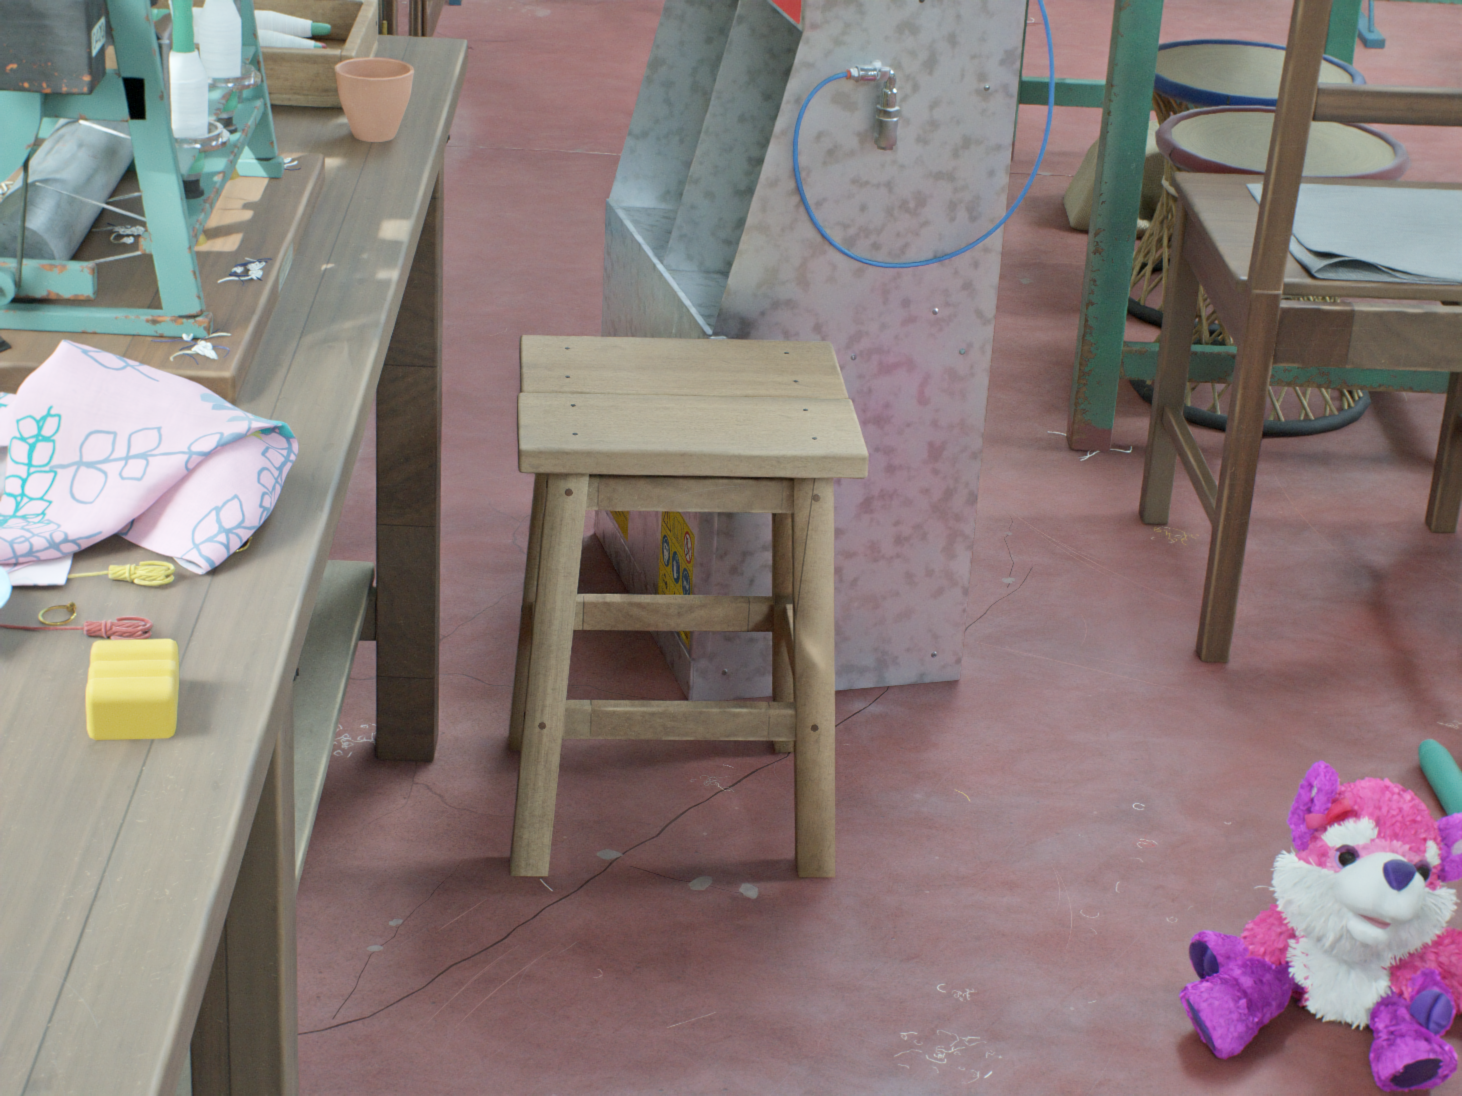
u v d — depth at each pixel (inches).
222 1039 68.44
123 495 63.42
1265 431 150.63
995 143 112.82
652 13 225.96
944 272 114.66
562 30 219.72
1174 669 125.39
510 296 164.58
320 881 105.78
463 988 99.79
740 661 119.90
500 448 144.07
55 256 73.58
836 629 120.52
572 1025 98.15
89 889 50.81
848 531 118.62
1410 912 95.21
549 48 214.71
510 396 150.54
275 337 76.19
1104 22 230.95
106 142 81.00
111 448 64.37
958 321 115.79
